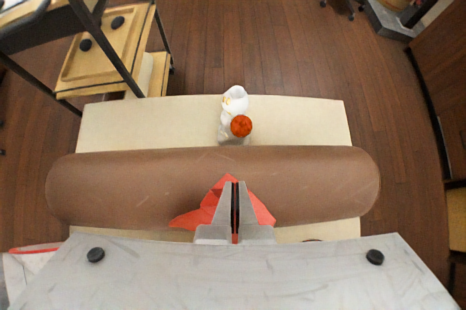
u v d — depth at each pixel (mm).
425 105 1144
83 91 551
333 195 274
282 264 54
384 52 1225
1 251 828
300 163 283
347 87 1124
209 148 311
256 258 57
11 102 1044
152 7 636
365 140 1053
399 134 1075
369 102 1111
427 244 929
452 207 937
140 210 268
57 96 547
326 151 305
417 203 984
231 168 278
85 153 309
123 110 439
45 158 969
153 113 438
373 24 1264
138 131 428
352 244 58
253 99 453
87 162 281
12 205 897
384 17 1201
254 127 438
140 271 51
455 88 840
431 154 1059
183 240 385
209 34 1170
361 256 53
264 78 1107
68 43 1154
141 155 295
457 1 629
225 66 1116
